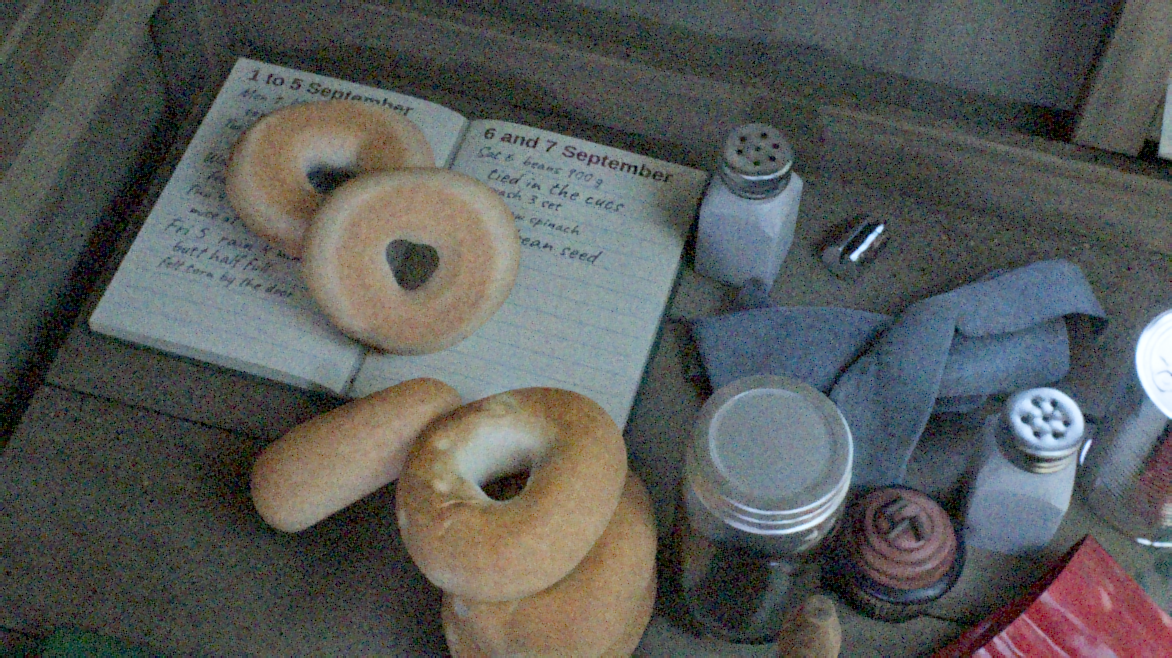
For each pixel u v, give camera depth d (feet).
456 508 2.424
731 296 3.152
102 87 2.987
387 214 2.895
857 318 3.008
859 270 3.125
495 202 2.956
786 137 2.958
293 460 2.632
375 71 3.429
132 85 3.394
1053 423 2.642
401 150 3.106
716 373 2.986
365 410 2.614
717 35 3.330
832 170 3.287
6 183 2.741
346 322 2.907
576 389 2.990
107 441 2.956
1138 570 2.852
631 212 3.210
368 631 2.766
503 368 3.008
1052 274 2.997
